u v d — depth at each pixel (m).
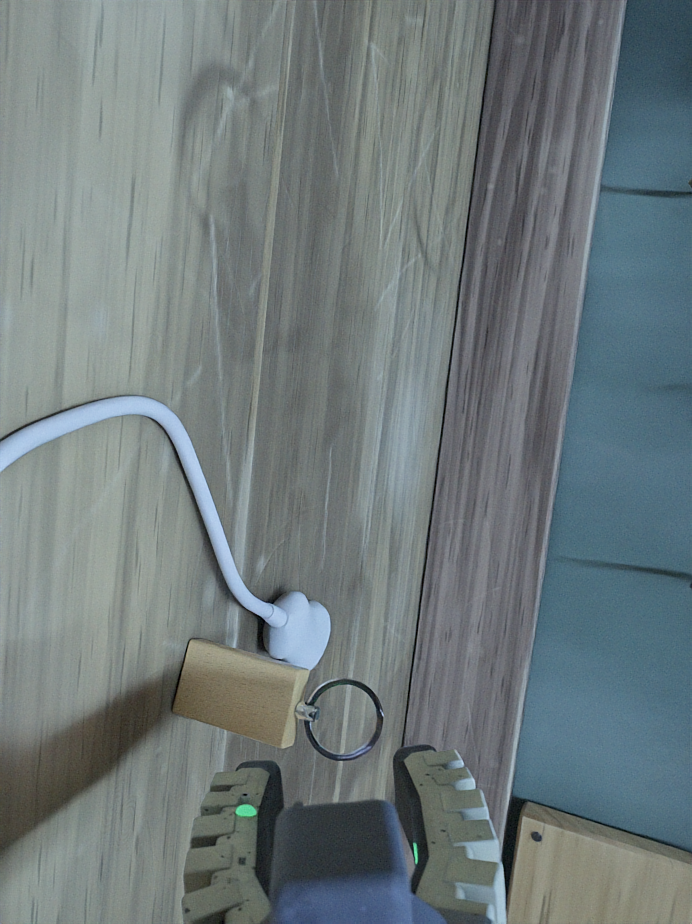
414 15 0.413
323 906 0.120
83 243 0.217
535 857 0.569
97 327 0.227
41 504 0.217
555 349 0.542
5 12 0.183
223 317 0.288
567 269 0.534
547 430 0.548
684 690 0.542
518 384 0.553
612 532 0.554
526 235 0.544
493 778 0.582
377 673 0.526
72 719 0.243
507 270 0.551
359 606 0.474
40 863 0.239
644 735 0.555
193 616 0.299
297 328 0.343
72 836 0.252
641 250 0.533
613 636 0.559
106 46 0.214
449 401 0.575
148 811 0.291
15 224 0.194
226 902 0.169
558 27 0.525
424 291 0.496
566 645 0.573
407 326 0.476
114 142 0.222
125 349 0.240
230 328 0.293
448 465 0.578
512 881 0.579
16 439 0.199
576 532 0.564
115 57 0.217
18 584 0.214
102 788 0.262
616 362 0.545
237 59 0.271
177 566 0.284
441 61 0.461
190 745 0.312
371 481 0.463
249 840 0.193
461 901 0.164
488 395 0.563
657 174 0.525
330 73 0.336
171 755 0.300
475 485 0.571
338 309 0.380
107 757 0.262
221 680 0.289
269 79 0.292
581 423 0.557
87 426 0.229
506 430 0.559
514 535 0.562
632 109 0.529
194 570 0.295
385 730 0.564
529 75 0.535
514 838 0.599
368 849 0.129
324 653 0.431
